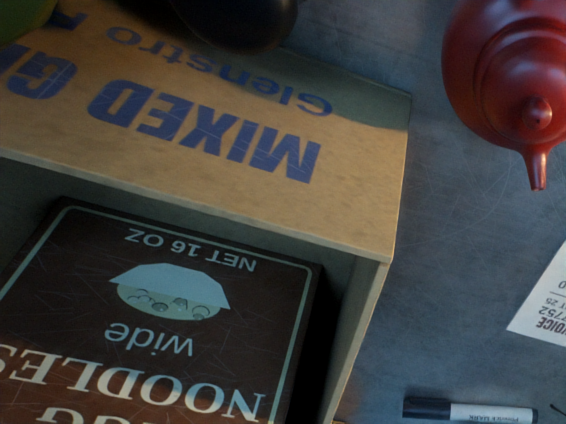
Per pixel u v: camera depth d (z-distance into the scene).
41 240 0.387
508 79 0.292
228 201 0.254
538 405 0.604
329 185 0.285
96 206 0.420
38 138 0.239
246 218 0.253
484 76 0.302
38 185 0.411
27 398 0.323
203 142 0.272
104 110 0.261
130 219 0.423
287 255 0.455
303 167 0.286
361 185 0.294
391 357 0.548
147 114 0.270
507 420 0.593
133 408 0.338
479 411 0.590
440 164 0.407
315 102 0.326
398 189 0.303
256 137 0.288
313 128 0.310
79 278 0.379
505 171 0.412
